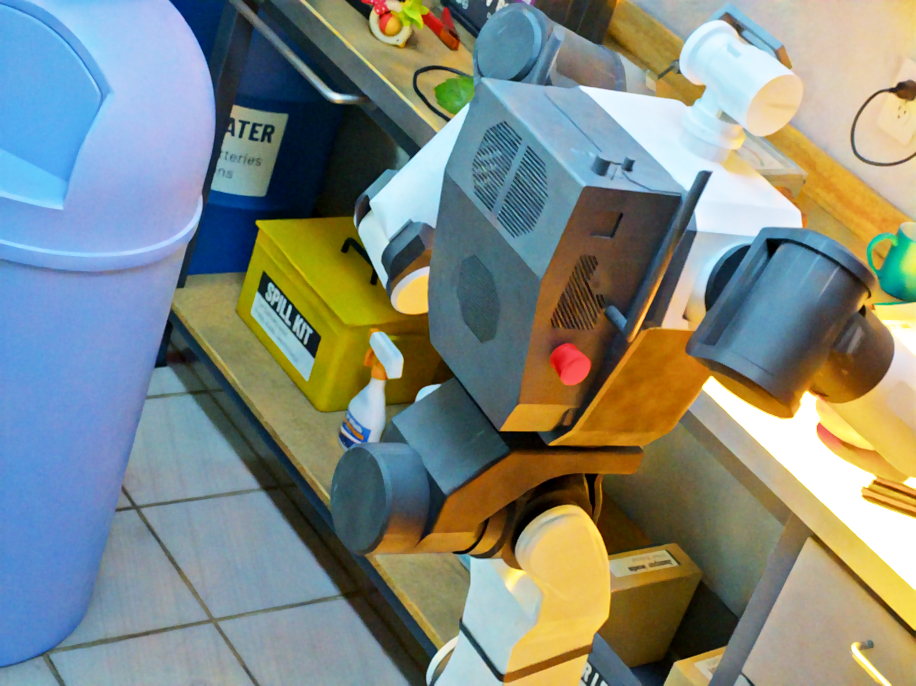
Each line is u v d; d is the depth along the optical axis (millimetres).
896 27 2989
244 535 3414
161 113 2550
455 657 2224
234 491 3514
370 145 4131
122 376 2763
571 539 1981
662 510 3488
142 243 2626
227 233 3908
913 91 2950
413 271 2084
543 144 1724
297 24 3174
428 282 1927
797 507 2370
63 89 2529
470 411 1938
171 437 3594
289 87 3762
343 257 3572
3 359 2634
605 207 1702
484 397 1861
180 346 3863
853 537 2303
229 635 3180
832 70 3096
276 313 3561
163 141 2561
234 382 3486
